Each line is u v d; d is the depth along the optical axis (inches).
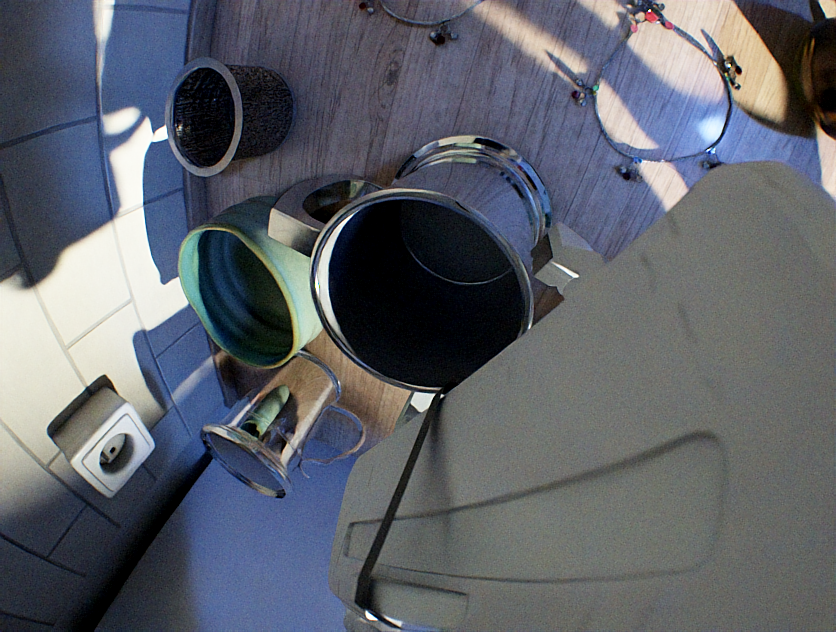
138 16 4.06
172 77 6.24
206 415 14.82
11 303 4.18
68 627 5.54
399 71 6.45
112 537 8.77
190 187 9.01
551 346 2.46
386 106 7.05
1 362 4.10
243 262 10.39
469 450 2.88
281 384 11.39
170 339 10.91
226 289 10.37
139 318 9.05
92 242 6.26
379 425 14.45
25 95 2.66
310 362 12.68
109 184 6.10
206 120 7.22
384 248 7.45
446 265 8.74
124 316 8.31
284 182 8.96
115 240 7.08
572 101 5.87
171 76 6.19
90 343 7.13
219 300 10.07
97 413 7.18
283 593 11.09
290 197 5.27
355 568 3.90
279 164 8.65
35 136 3.42
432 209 7.96
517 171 6.69
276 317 11.24
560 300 8.79
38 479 5.37
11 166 3.13
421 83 6.53
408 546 3.19
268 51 6.61
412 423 4.53
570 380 2.11
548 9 4.76
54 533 5.78
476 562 2.17
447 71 6.22
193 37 5.88
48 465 5.82
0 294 3.81
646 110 5.41
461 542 2.46
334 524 14.37
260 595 10.69
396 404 13.25
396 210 7.98
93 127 4.81
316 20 5.93
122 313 8.19
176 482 13.66
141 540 11.09
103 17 3.25
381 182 8.28
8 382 4.36
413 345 6.33
